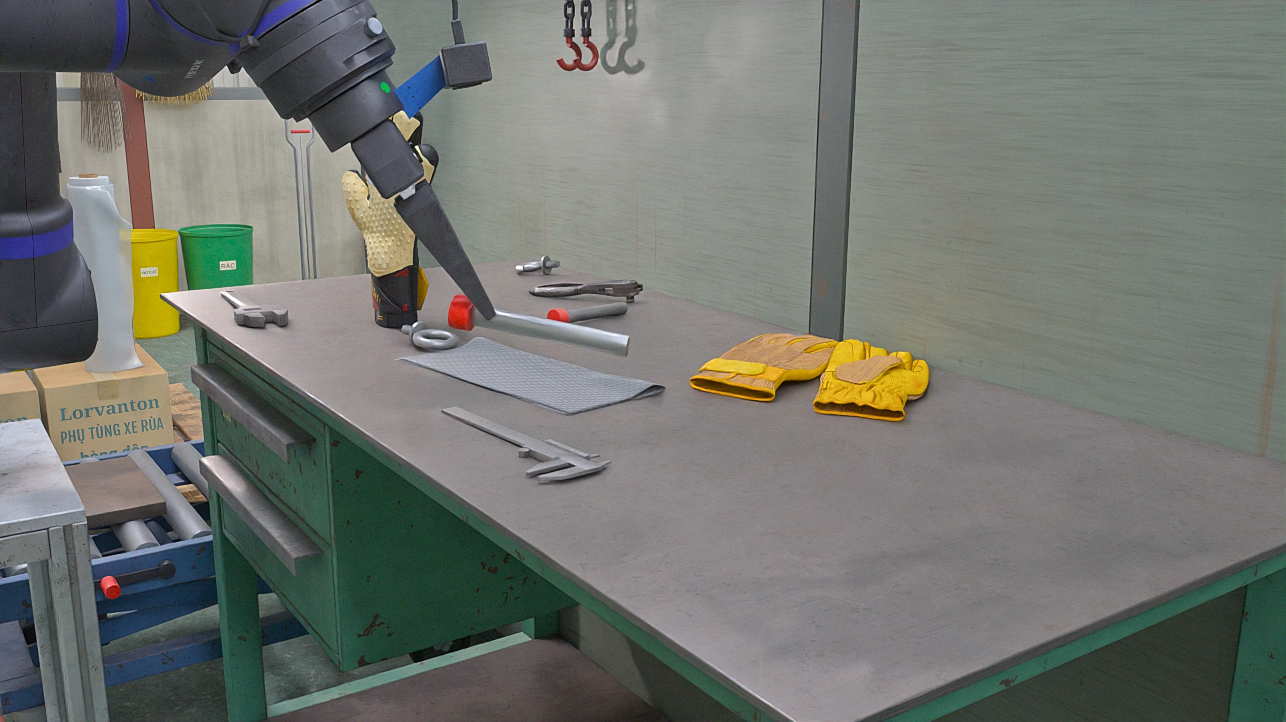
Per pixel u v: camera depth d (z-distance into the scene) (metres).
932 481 0.938
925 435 1.057
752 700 0.618
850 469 0.965
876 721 0.601
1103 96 1.088
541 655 2.045
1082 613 0.710
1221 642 1.062
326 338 1.422
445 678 1.966
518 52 1.988
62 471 1.452
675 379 1.243
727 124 1.550
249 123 5.699
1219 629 1.062
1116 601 0.727
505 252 2.124
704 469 0.963
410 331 1.371
